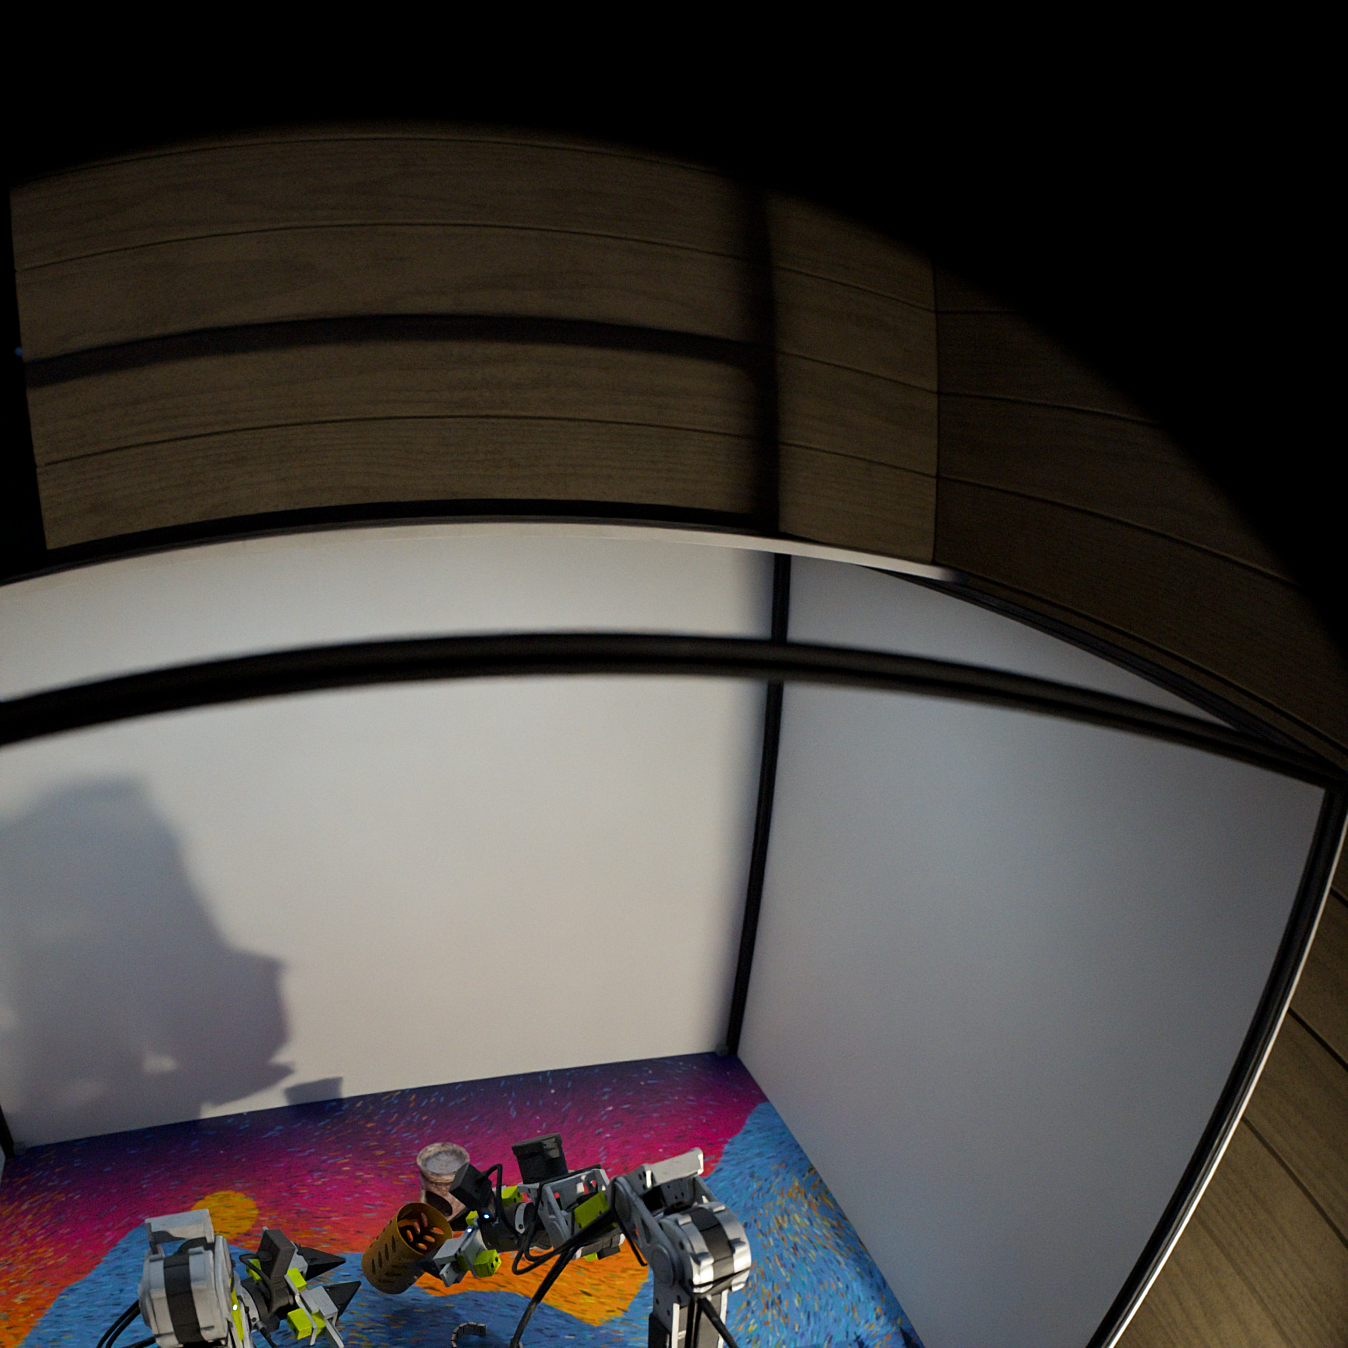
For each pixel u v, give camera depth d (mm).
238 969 1581
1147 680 605
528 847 1504
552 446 1069
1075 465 789
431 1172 1483
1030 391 781
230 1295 952
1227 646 695
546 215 781
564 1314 1403
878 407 1002
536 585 1201
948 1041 1143
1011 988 988
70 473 1004
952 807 1010
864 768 1178
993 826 942
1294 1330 838
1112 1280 879
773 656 375
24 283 766
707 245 810
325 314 889
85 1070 1662
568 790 1442
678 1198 966
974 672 380
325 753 1350
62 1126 1733
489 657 371
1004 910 966
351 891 1516
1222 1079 672
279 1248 1195
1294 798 492
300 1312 1236
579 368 977
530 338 939
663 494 1130
